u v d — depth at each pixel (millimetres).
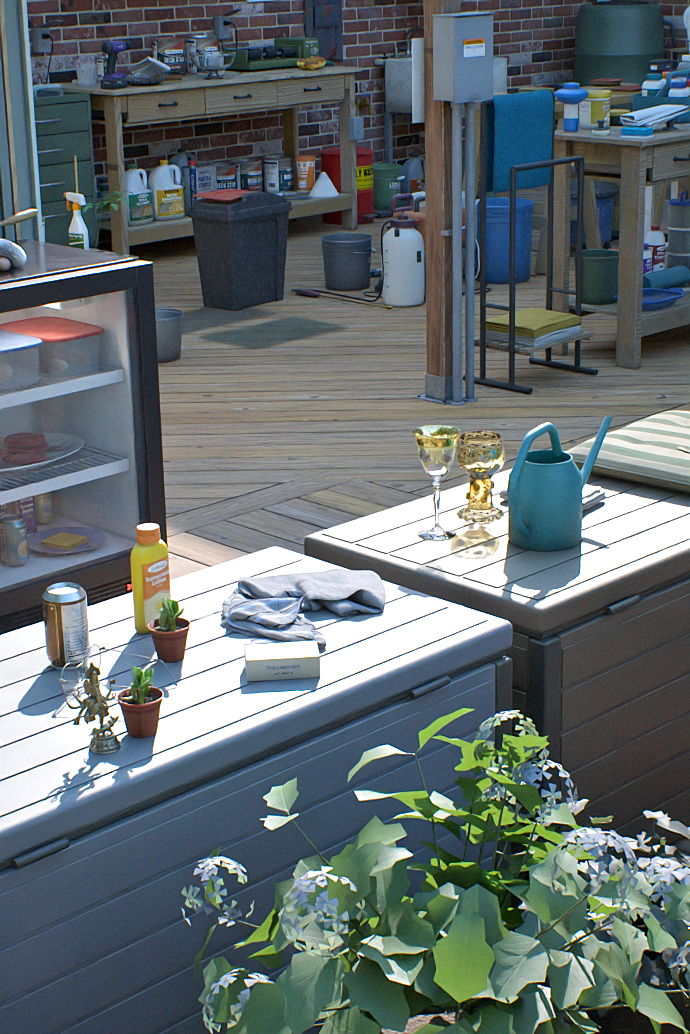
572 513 3236
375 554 3256
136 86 9146
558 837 2460
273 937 2324
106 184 9586
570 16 12158
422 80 6303
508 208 8547
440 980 2114
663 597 3220
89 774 2431
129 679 2734
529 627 3009
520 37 11848
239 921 2365
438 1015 2419
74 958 2414
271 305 8314
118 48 8983
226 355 7371
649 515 3428
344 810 2733
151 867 2478
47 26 9223
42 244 4670
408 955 2110
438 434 3318
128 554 4552
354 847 2152
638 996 2174
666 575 3214
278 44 10211
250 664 2708
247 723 2581
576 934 2284
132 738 2536
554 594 3047
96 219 9086
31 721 2597
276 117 10530
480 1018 2156
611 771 3213
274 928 2278
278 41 10205
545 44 12034
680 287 7473
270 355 7354
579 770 3143
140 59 9777
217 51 9623
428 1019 2408
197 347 7521
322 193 10123
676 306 7121
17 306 4166
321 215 10810
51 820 2342
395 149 11262
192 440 6171
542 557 3216
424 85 6315
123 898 2453
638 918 2778
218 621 2953
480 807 2490
